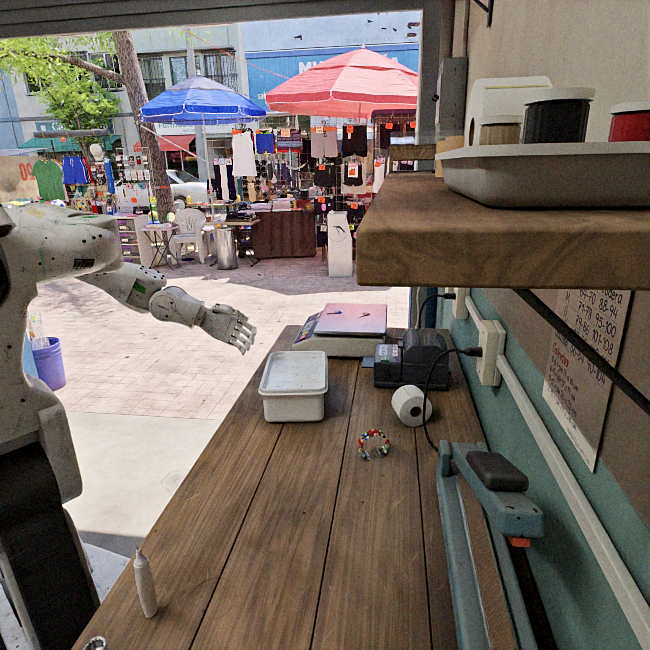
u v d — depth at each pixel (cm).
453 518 67.5
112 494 210.2
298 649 54.7
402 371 115.4
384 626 57.2
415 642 55.2
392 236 14.2
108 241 84.3
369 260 14.6
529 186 17.5
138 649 55.0
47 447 84.9
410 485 82.4
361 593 61.7
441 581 63.2
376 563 66.3
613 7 45.1
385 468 87.1
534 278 14.1
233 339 114.4
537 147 16.5
